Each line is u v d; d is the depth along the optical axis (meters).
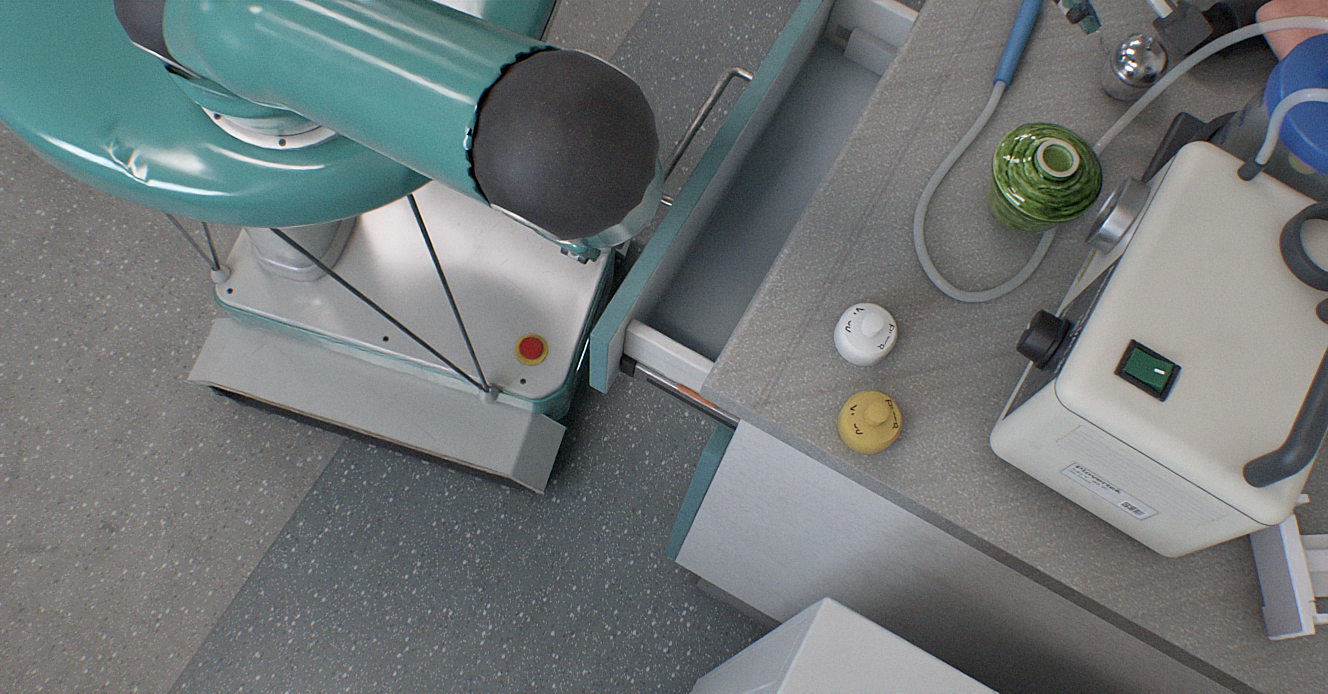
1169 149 0.994
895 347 0.937
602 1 2.109
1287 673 0.864
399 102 0.577
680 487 1.801
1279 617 0.851
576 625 1.718
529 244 1.689
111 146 0.904
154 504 1.741
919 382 0.927
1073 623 0.949
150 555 1.715
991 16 1.057
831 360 0.929
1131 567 0.885
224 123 0.899
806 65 1.205
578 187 0.538
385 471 1.781
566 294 1.665
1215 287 0.784
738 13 2.118
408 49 0.578
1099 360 0.760
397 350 1.619
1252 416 0.752
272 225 0.945
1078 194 0.911
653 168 0.567
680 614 1.733
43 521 1.723
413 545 1.744
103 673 1.653
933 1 1.060
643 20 2.100
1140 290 0.779
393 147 0.599
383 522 1.753
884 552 1.057
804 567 1.267
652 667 1.703
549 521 1.770
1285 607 0.844
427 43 0.576
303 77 0.620
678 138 2.019
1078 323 0.813
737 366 0.923
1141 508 0.824
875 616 1.291
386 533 1.748
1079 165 0.916
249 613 1.695
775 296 0.946
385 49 0.585
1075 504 0.900
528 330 1.642
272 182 0.902
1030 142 0.922
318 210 0.932
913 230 0.975
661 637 1.719
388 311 1.639
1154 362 0.757
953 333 0.944
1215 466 0.740
